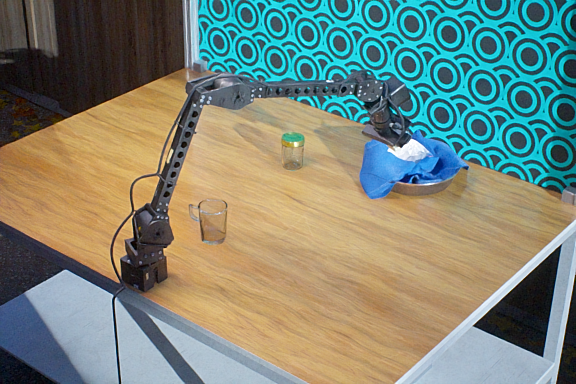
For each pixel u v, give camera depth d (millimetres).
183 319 2563
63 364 3259
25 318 3460
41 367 3245
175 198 3056
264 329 2522
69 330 3408
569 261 3127
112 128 3445
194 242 2852
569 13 2880
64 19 5001
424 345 2479
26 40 5275
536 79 3022
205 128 3456
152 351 3322
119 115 3530
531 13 2953
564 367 3647
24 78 5413
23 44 5304
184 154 2565
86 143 3349
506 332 3817
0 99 5464
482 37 3083
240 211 2998
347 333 2514
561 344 3300
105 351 3318
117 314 3488
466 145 3266
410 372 2407
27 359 3277
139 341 3365
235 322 2544
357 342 2484
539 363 3301
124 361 3277
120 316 3478
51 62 5202
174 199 3051
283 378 2420
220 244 2846
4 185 3106
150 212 2612
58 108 5325
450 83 3216
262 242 2858
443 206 3042
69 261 2789
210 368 3254
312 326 2535
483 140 3219
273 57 3640
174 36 4531
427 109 3308
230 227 2922
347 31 3391
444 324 2551
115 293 2628
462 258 2805
